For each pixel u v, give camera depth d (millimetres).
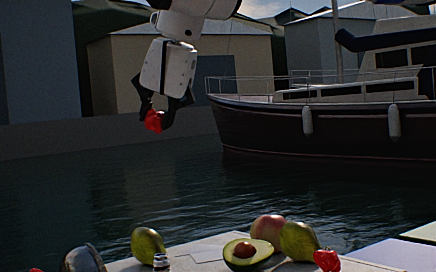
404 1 598
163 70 1013
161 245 1012
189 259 1038
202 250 1092
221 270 951
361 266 900
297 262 958
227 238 1177
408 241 1423
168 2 853
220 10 900
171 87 1023
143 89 1064
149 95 1073
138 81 1058
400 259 1277
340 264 870
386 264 1251
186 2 864
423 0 613
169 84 1022
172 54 1005
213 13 903
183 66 1007
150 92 1071
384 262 1268
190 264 1004
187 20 971
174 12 966
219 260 1014
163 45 993
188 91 1032
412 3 616
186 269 975
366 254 1346
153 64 1022
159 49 1011
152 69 1025
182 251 1101
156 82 1029
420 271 1177
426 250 1326
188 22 973
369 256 1327
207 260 1017
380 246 1403
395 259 1281
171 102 1039
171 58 1007
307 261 958
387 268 876
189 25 976
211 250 1086
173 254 1084
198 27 992
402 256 1299
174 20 970
